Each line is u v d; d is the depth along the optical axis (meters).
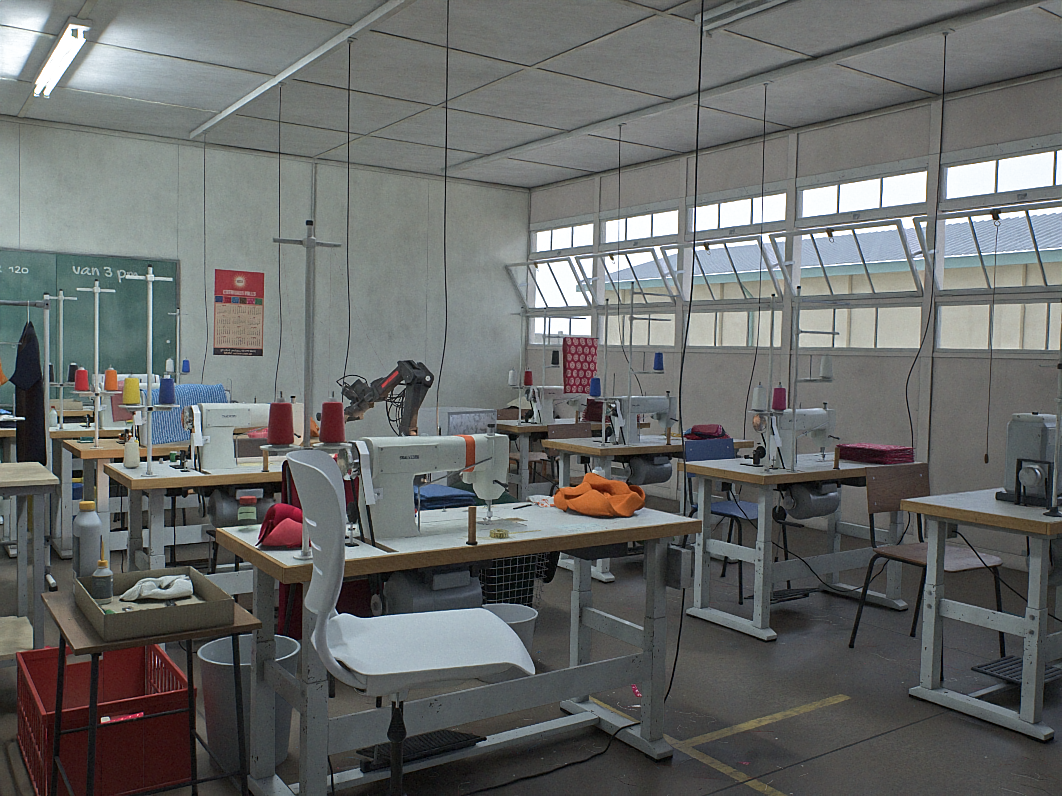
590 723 3.134
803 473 4.235
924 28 4.897
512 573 4.174
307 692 2.304
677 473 8.237
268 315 8.545
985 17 4.624
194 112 7.091
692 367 8.089
